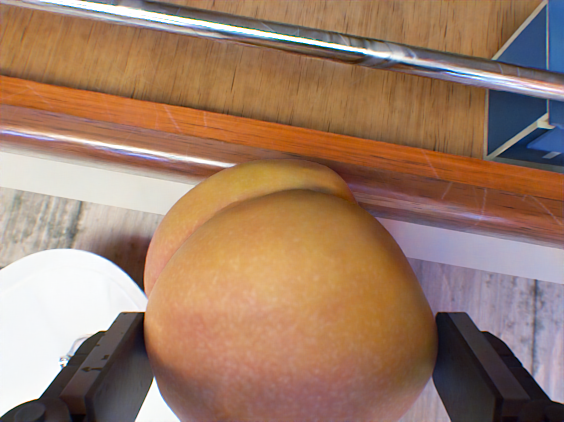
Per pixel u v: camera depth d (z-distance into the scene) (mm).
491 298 212
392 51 128
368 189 172
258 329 94
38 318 183
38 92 178
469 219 174
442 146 214
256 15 226
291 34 128
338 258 98
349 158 177
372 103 218
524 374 100
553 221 172
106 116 177
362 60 129
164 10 128
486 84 130
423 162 178
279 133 178
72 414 90
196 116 179
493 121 208
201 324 98
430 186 173
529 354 207
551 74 128
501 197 173
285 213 104
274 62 221
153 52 219
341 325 94
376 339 97
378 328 97
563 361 207
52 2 128
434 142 215
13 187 215
